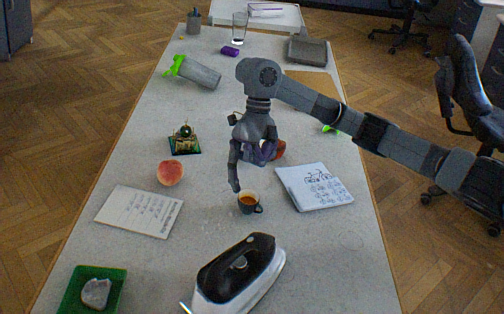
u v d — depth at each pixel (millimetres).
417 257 2343
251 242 1061
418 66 4443
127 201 1327
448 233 2516
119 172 1441
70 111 3164
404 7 4671
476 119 2497
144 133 1634
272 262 1114
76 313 1018
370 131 1240
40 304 1030
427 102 3818
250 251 1101
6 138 2836
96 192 1354
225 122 1749
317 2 5627
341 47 4659
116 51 4048
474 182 944
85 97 3340
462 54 2360
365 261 1233
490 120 2517
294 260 1211
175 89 1928
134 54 4033
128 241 1209
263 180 1479
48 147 2802
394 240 2429
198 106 1829
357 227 1340
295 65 2253
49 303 1035
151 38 4368
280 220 1332
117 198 1334
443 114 2616
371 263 1229
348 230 1325
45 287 1068
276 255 1146
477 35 3965
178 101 1847
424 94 3939
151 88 1915
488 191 921
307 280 1160
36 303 1031
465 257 2377
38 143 2826
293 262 1205
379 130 1233
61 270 1112
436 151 1071
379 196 2724
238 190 1086
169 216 1293
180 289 1100
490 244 2476
